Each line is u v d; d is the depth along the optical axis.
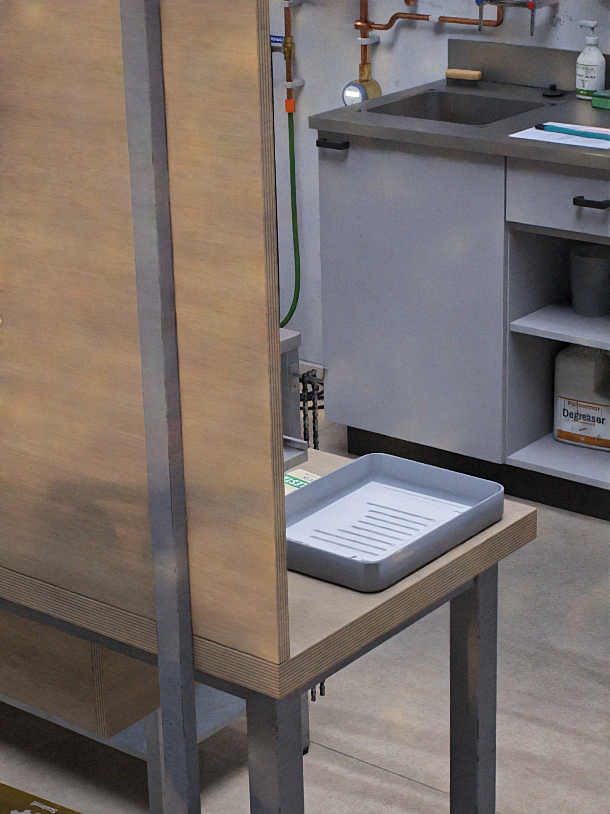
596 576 4.103
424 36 4.928
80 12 1.660
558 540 4.286
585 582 4.076
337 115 4.476
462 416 4.477
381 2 4.983
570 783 3.316
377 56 5.041
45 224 1.767
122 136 1.671
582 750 3.420
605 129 4.244
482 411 4.435
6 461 1.905
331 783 3.337
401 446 4.707
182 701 1.812
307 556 1.911
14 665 2.081
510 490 4.532
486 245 4.292
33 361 1.834
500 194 4.228
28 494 1.898
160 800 3.132
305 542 1.981
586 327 4.298
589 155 4.025
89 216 1.727
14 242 1.802
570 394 4.470
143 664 2.037
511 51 4.757
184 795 1.849
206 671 1.807
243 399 1.671
